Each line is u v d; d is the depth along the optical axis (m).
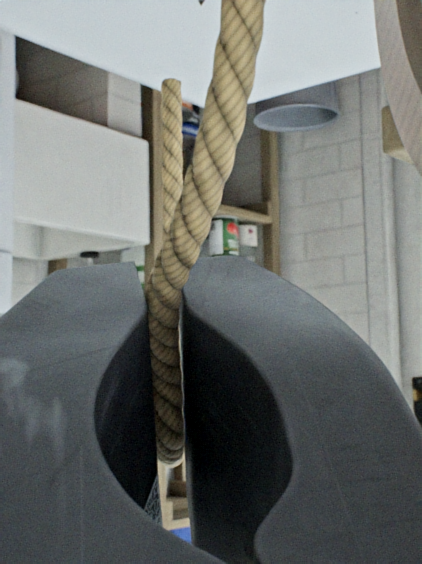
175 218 0.137
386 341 2.257
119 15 0.283
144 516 0.102
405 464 0.108
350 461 0.109
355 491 0.105
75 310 0.146
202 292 0.151
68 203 1.819
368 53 0.318
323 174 2.418
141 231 1.977
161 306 0.152
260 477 0.135
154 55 0.316
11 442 0.113
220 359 0.139
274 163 2.464
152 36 0.299
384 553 0.098
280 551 0.098
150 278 0.150
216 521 0.160
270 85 0.347
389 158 2.336
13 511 0.103
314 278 2.403
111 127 1.982
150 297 0.152
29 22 0.288
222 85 0.123
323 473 0.107
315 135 2.447
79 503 0.104
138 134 2.047
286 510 0.103
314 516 0.102
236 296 0.149
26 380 0.125
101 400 0.126
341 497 0.104
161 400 0.176
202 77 0.337
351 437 0.112
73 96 2.057
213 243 2.319
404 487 0.105
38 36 0.299
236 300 0.147
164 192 0.263
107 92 1.988
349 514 0.102
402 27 0.140
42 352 0.132
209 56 0.317
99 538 0.100
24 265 2.220
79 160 1.855
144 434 0.152
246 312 0.143
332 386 0.121
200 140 0.128
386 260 2.279
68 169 1.829
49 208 1.779
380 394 0.119
